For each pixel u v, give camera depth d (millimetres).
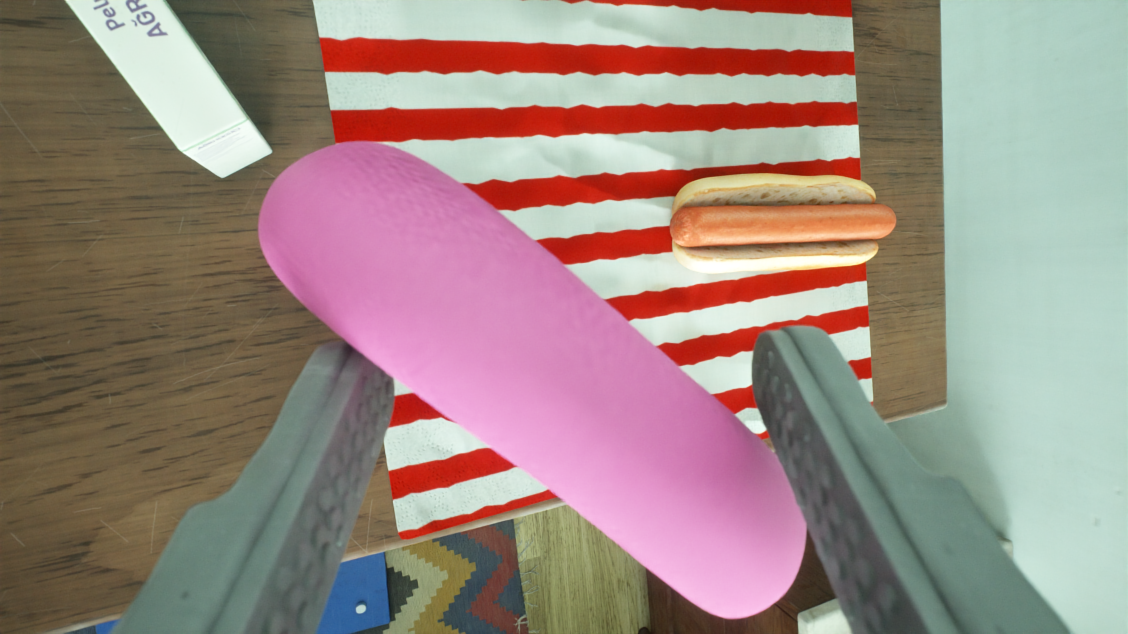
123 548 208
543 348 78
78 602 204
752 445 94
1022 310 791
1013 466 826
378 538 242
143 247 204
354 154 95
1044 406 778
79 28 193
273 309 221
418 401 242
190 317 211
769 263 271
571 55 258
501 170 250
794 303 315
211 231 212
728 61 289
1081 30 692
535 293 81
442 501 250
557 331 80
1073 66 703
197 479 215
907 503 66
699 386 92
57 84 192
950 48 842
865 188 280
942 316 362
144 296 205
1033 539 812
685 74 280
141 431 208
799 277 316
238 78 212
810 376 86
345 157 95
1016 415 814
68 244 196
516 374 77
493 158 248
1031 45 743
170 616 57
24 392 195
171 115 164
